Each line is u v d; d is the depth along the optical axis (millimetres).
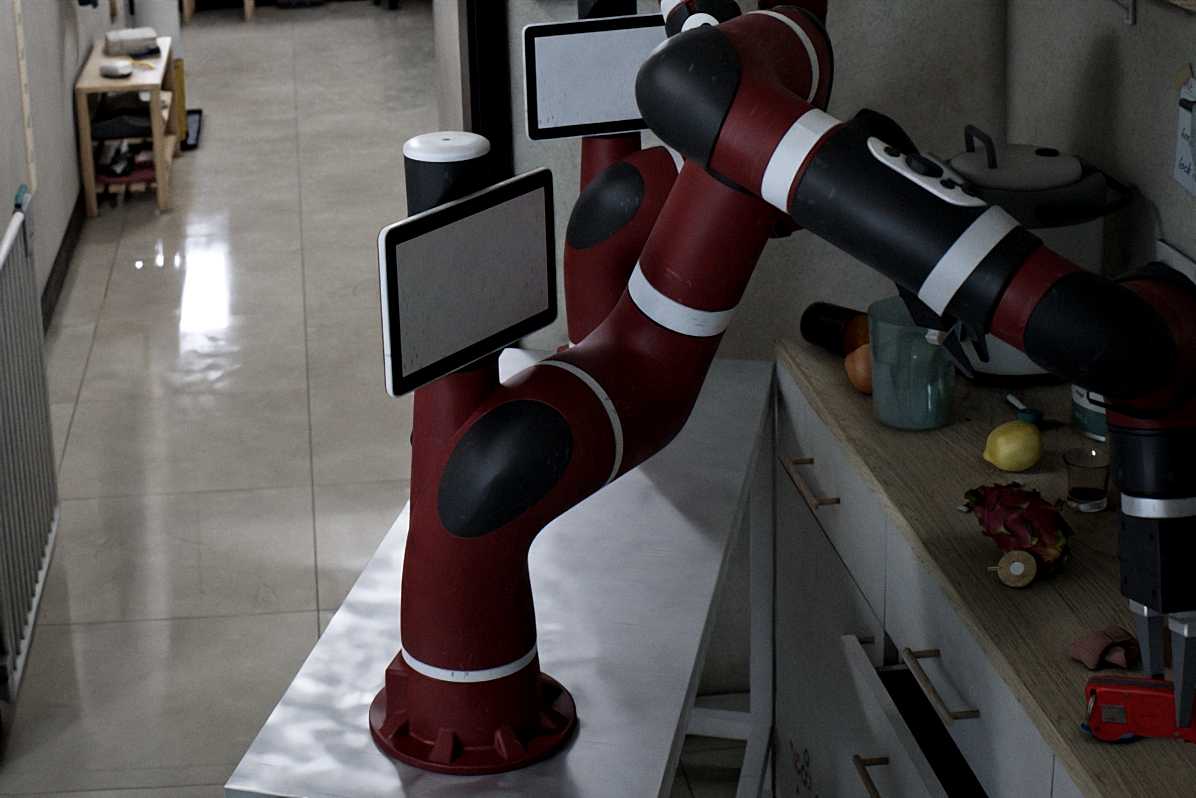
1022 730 1832
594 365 1857
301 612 3815
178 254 6204
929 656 2086
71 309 5730
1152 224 2562
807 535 2663
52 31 6181
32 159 5538
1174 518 1507
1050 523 2029
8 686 3369
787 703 2826
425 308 1782
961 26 3073
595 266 2629
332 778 1848
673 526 2339
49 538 4049
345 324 5464
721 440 2582
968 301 1474
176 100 7492
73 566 4070
